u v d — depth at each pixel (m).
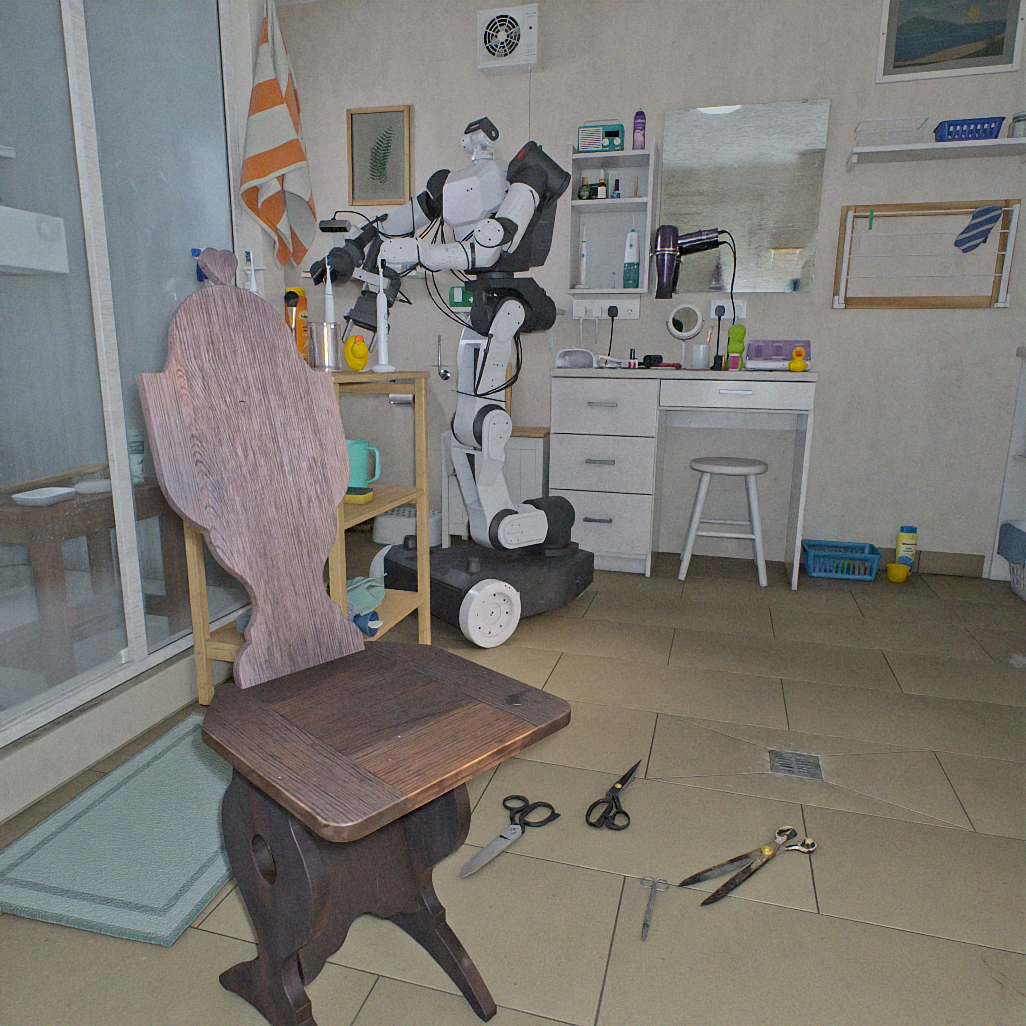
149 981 1.017
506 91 3.094
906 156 2.686
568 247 2.957
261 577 0.925
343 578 1.643
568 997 1.000
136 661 1.718
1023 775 1.551
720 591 2.753
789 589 2.787
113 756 1.581
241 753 0.746
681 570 2.884
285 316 1.971
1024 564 2.543
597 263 3.124
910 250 2.810
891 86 2.722
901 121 2.735
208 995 0.996
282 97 1.887
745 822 1.382
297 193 1.902
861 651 2.201
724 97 2.878
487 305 2.271
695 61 2.880
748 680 1.993
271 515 0.946
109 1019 0.958
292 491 0.972
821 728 1.738
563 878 1.228
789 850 1.302
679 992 1.010
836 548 3.091
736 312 2.965
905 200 2.782
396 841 1.003
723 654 2.166
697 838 1.334
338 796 0.675
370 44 3.208
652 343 3.137
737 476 3.151
